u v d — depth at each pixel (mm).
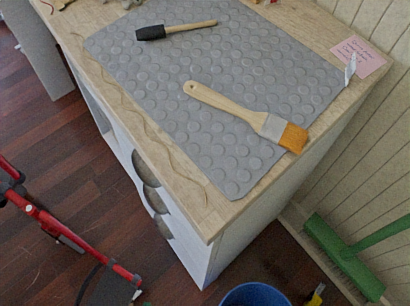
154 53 473
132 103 426
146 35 475
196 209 347
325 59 473
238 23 510
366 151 653
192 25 493
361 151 666
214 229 336
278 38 492
